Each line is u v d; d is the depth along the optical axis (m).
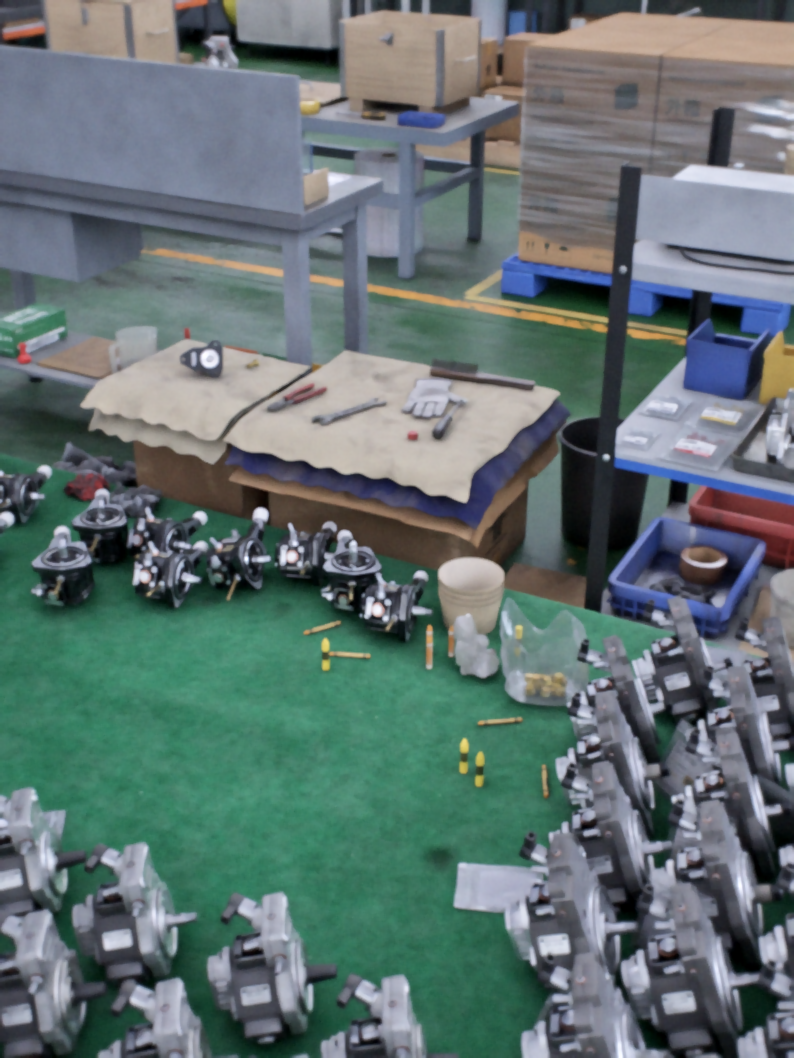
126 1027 1.826
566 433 3.361
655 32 5.031
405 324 4.856
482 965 1.928
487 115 5.293
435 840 2.162
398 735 2.410
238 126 3.149
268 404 3.092
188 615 2.773
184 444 3.108
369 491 2.870
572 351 4.614
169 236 5.873
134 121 3.287
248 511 3.251
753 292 2.415
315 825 2.193
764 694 2.350
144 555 2.774
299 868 2.103
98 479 3.272
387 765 2.331
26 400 4.196
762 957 1.825
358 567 2.744
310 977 1.806
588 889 1.848
